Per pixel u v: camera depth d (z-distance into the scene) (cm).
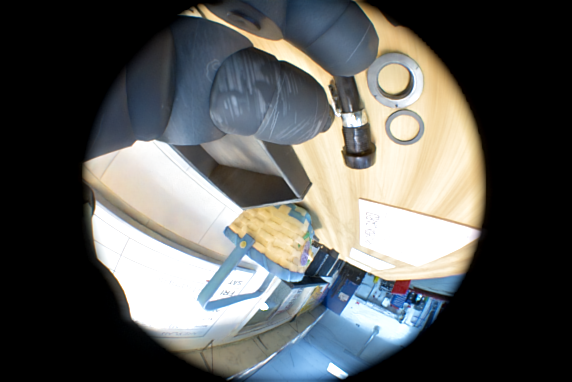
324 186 11.6
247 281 59.9
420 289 323.2
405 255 11.1
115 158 17.2
